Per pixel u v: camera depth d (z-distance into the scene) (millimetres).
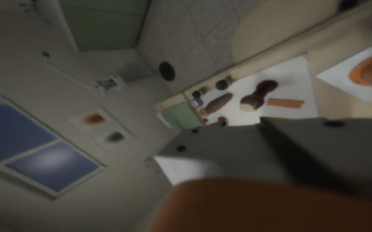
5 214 902
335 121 52
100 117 1333
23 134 1042
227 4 777
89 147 1258
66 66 1193
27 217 966
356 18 251
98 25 1052
